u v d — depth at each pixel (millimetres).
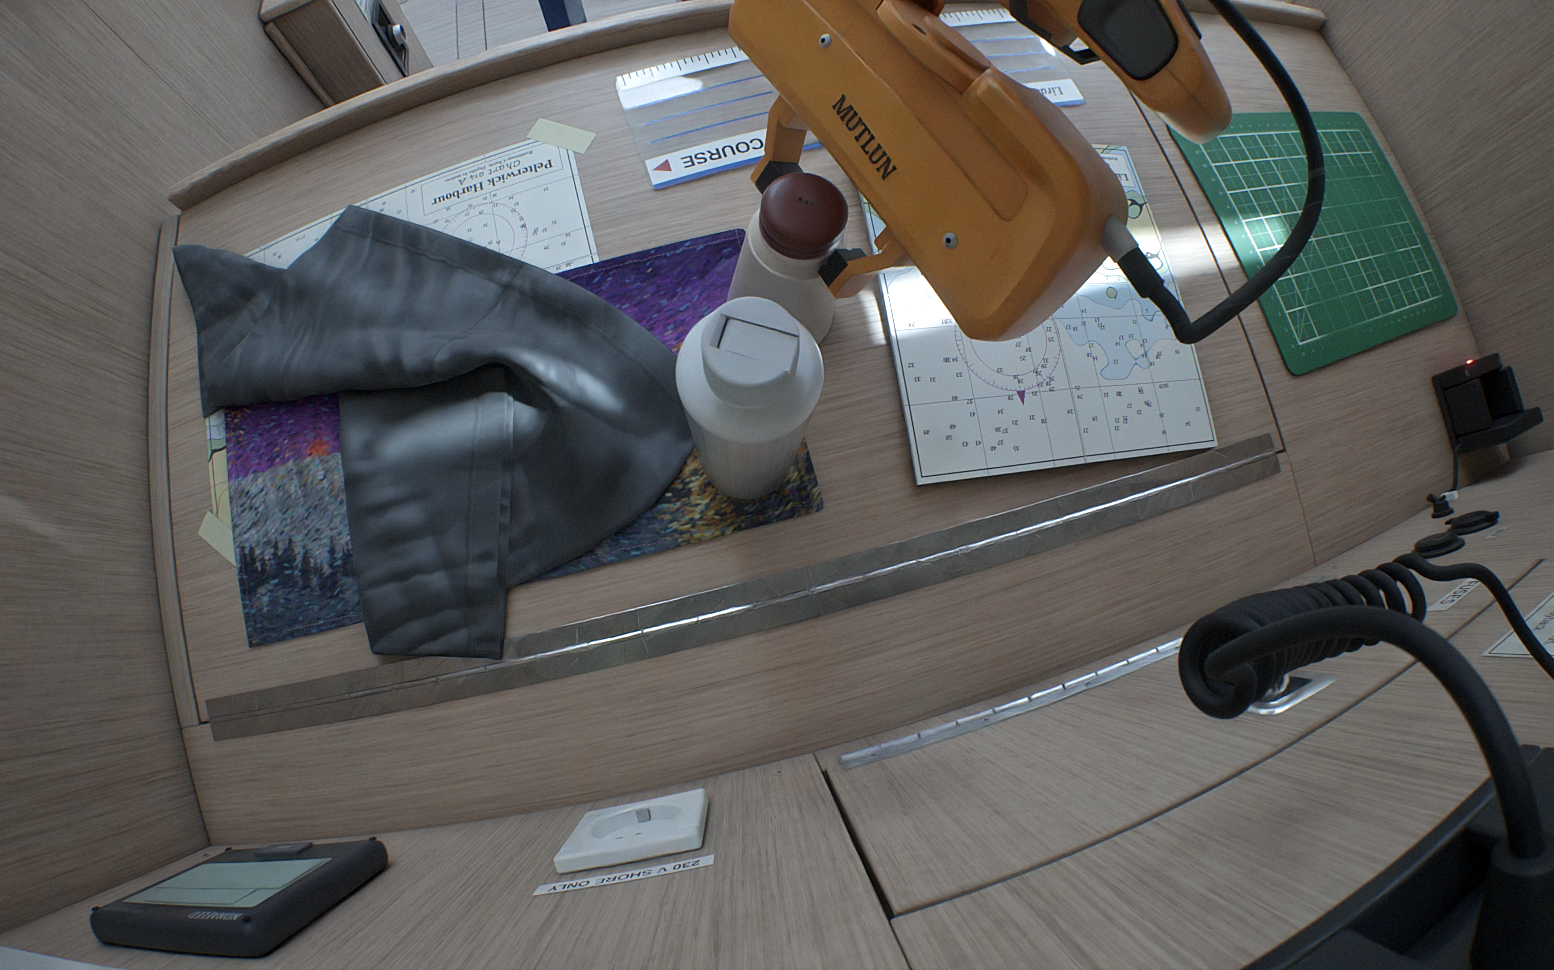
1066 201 178
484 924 190
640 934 170
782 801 268
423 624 340
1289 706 178
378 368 339
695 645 345
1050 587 351
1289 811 123
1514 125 272
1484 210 334
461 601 343
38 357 261
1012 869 154
